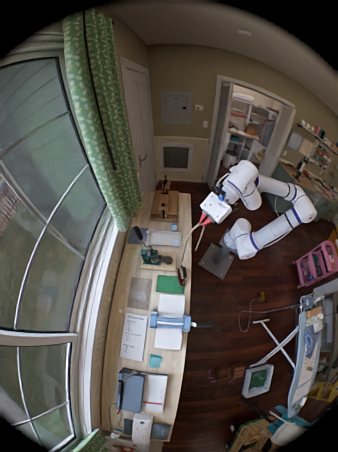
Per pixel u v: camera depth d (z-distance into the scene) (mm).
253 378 873
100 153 450
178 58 751
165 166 2510
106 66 225
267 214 2217
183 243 1116
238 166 479
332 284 874
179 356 685
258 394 698
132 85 729
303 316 586
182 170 2511
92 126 349
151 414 412
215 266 1760
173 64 850
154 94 1313
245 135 2388
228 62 649
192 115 1567
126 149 624
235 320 1379
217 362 1121
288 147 1496
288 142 1388
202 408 749
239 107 2137
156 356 681
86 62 156
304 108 698
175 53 676
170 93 1284
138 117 1086
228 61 633
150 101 1313
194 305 1530
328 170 1334
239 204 2349
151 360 664
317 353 345
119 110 479
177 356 685
